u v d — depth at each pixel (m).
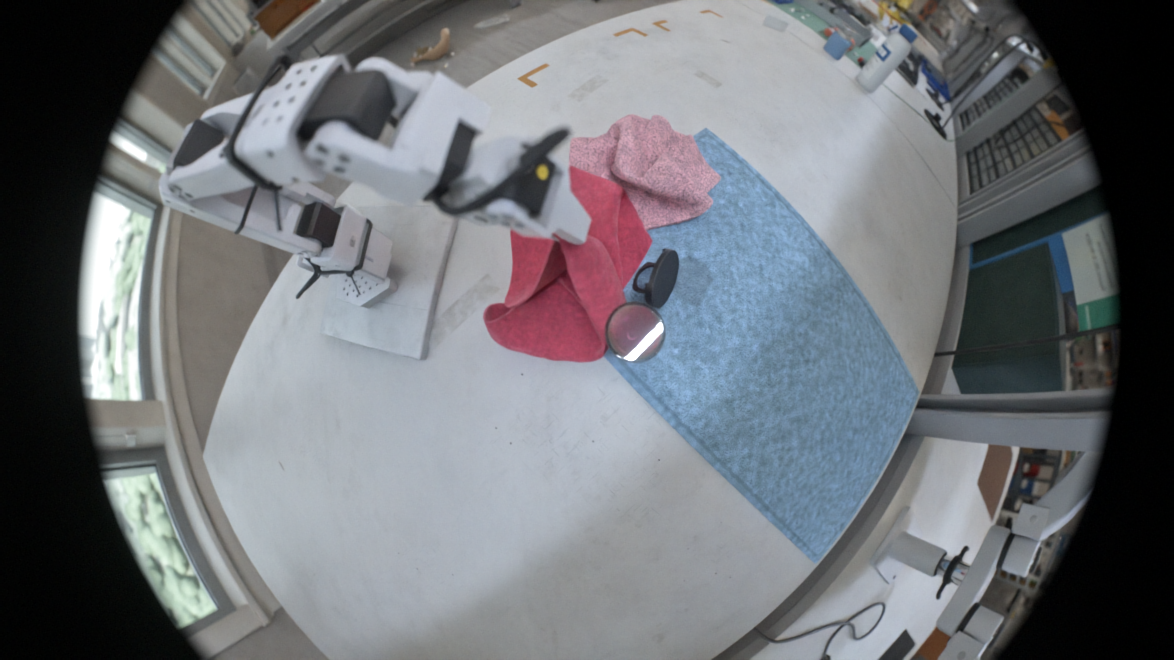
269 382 0.266
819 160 0.347
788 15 0.461
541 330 0.266
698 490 0.268
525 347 0.257
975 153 0.381
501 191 0.093
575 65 0.362
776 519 0.257
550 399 0.281
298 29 0.576
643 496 0.266
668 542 0.257
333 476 0.252
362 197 0.316
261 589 0.212
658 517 0.262
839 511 0.256
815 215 0.327
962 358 0.277
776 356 0.289
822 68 0.408
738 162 0.330
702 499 0.266
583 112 0.342
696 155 0.312
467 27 1.499
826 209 0.330
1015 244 0.198
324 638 0.179
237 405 0.252
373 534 0.242
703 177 0.317
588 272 0.225
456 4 1.598
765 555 0.252
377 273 0.234
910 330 0.305
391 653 0.196
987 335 0.233
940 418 0.232
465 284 0.298
